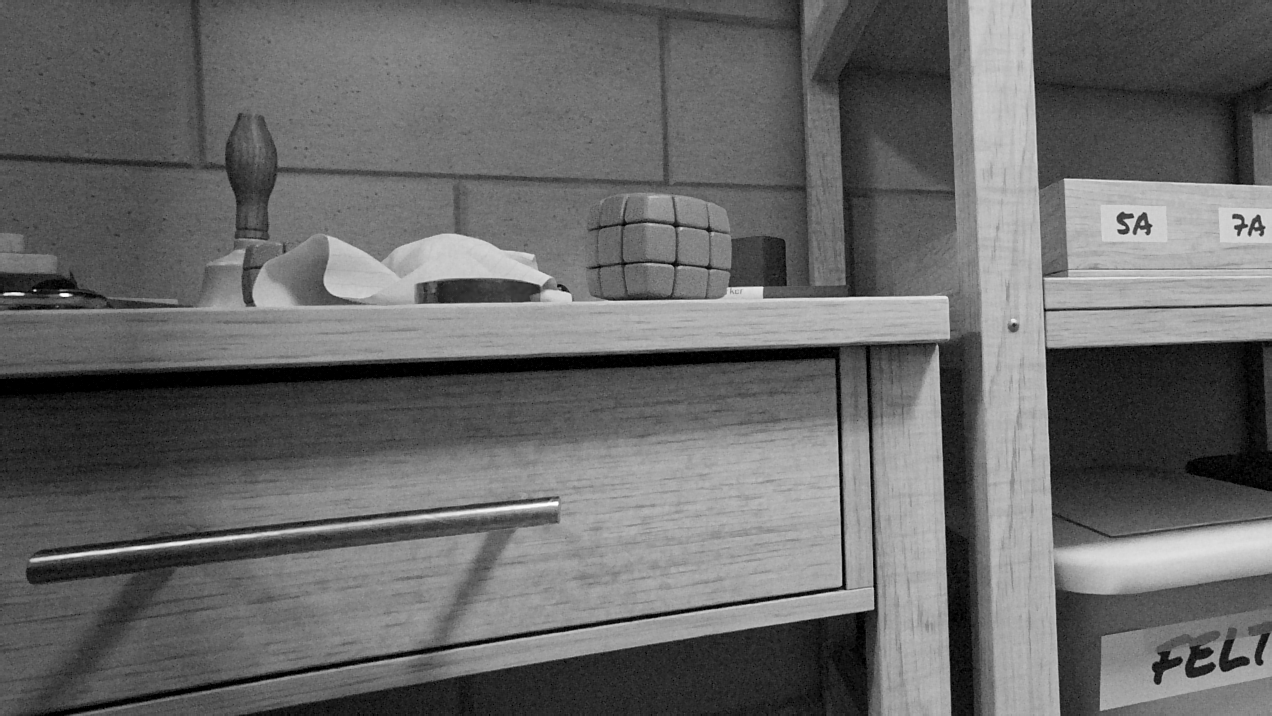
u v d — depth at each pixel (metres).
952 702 0.857
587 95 0.991
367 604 0.381
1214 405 1.268
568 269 0.976
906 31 0.978
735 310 0.416
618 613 0.414
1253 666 0.591
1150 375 1.233
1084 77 1.168
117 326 0.341
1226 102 1.297
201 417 0.365
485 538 0.396
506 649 0.398
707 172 1.032
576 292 0.978
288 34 0.900
